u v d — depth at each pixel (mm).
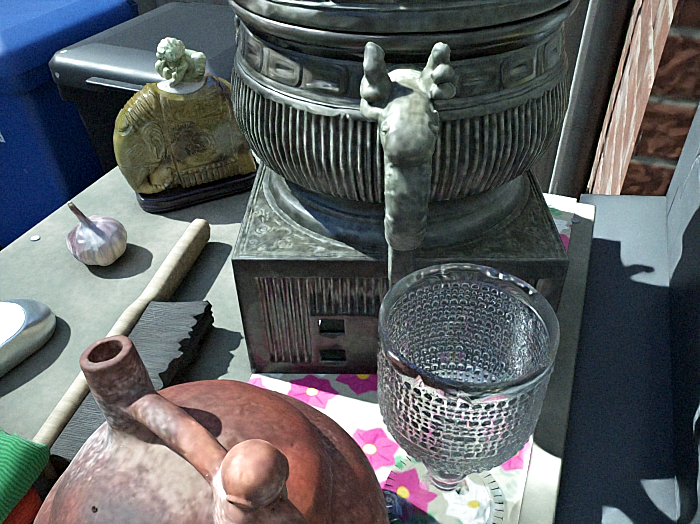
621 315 586
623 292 612
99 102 1341
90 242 567
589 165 1409
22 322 492
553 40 367
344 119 346
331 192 384
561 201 669
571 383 470
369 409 452
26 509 366
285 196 450
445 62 293
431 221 413
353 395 462
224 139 652
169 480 254
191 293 559
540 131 376
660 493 434
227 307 543
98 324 529
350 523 283
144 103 603
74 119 1612
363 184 368
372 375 477
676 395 484
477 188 384
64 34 1496
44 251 613
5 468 357
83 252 566
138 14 1786
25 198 1712
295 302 434
